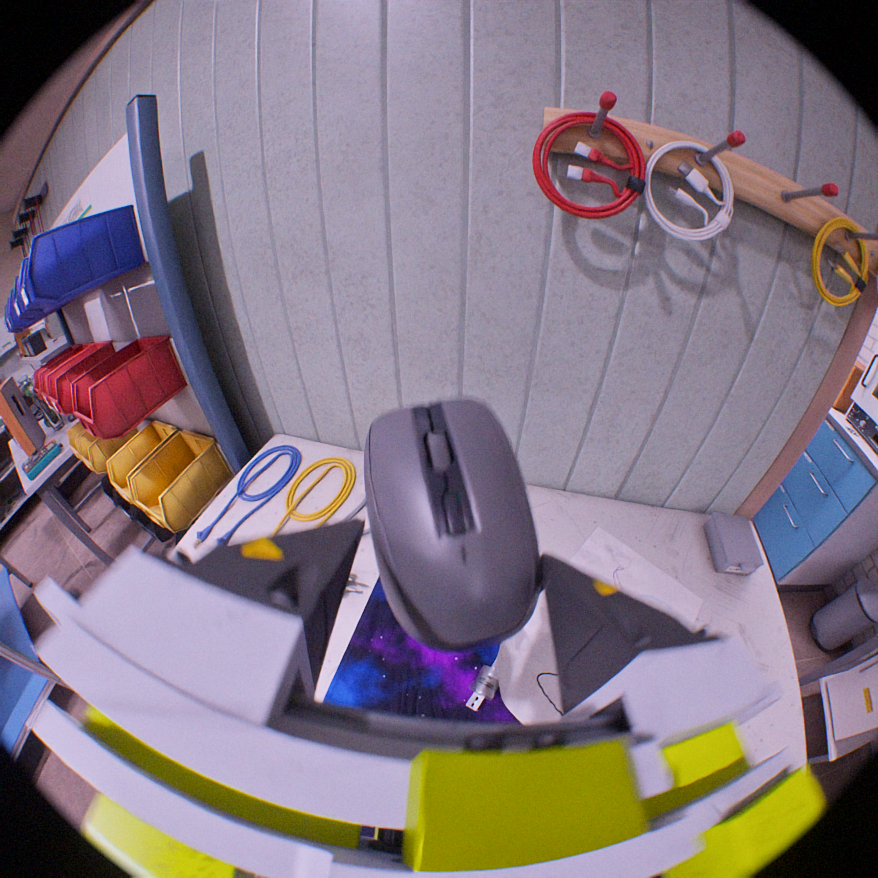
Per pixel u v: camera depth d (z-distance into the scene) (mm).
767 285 228
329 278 399
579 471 489
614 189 214
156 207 267
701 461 404
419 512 101
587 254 295
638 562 395
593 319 340
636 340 337
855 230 107
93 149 254
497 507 102
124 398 347
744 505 420
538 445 480
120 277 368
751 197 164
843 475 647
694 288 272
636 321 323
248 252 394
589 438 445
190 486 509
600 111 148
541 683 281
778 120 103
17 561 859
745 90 101
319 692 271
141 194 240
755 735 162
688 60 109
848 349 203
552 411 436
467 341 408
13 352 1105
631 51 128
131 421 367
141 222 271
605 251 286
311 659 56
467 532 96
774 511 1066
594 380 388
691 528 431
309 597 57
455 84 206
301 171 302
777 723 159
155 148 215
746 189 162
